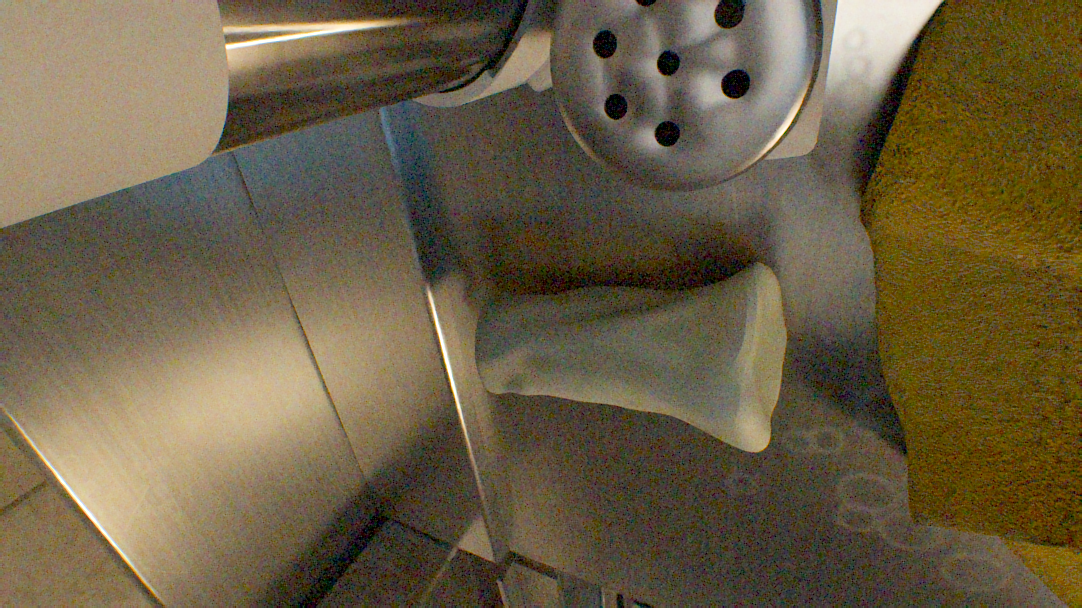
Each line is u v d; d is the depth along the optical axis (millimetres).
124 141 64
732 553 254
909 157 118
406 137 216
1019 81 113
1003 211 110
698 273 189
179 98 66
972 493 159
